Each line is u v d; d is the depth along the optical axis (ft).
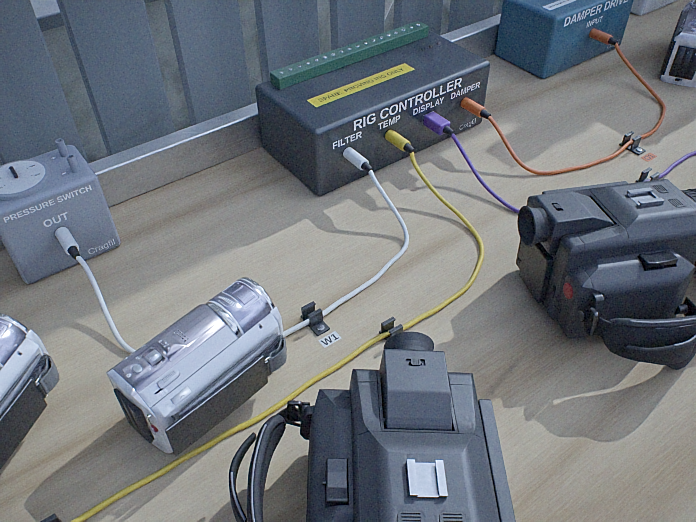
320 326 1.639
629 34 2.833
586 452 1.386
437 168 2.138
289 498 1.322
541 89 2.501
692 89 2.483
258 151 2.226
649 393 1.492
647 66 2.621
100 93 2.543
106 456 1.397
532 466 1.365
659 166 2.127
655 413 1.453
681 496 1.313
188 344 1.355
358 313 1.683
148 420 1.284
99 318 1.684
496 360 1.567
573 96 2.459
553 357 1.570
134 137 2.740
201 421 1.326
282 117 1.991
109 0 2.365
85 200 1.723
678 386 1.504
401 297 1.721
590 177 2.090
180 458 1.377
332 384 1.523
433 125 2.076
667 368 1.542
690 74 2.457
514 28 2.551
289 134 2.002
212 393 1.320
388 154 2.106
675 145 2.213
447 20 8.612
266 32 2.837
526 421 1.444
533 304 1.696
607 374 1.532
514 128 2.305
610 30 2.627
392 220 1.950
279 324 1.474
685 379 1.518
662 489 1.324
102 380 1.542
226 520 1.291
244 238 1.902
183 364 1.335
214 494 1.331
